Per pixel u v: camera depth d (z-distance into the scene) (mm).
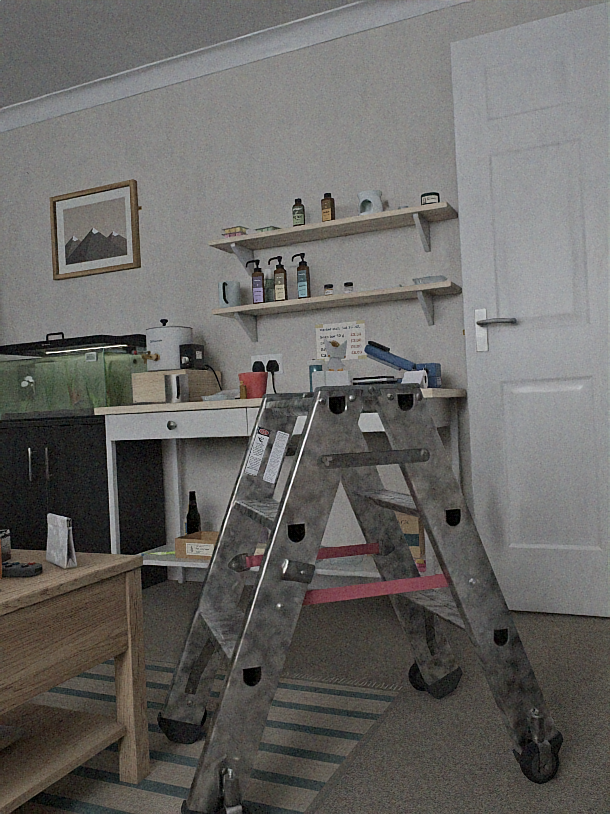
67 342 3019
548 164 2406
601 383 2344
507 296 2468
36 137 3542
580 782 1363
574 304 2377
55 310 3504
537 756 1354
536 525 2435
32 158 3555
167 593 2973
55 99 3432
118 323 3345
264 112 3015
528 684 1405
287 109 2971
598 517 2356
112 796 1390
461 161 2525
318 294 2922
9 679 1163
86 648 1328
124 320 3331
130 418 2697
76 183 3440
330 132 2892
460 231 2530
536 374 2428
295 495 1273
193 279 3171
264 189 3019
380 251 2810
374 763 1474
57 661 1261
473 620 1373
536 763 1352
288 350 2981
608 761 1436
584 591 2373
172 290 3218
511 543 2474
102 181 3375
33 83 3293
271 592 1256
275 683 1255
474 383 2515
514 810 1281
